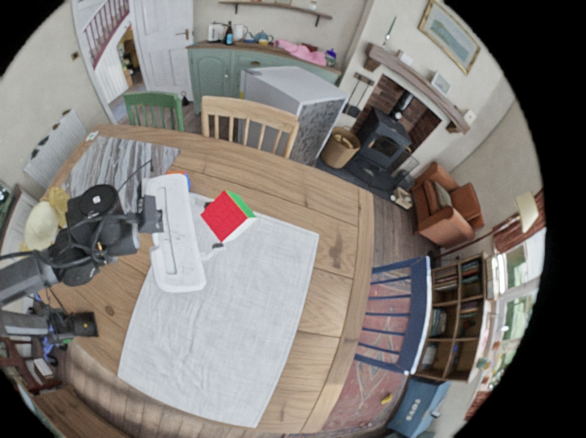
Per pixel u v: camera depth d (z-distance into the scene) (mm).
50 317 178
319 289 440
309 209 534
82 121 1029
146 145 582
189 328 368
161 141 597
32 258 98
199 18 913
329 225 520
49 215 172
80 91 793
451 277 941
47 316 166
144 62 1333
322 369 348
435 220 1102
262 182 556
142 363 305
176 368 317
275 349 367
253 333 380
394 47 553
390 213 1517
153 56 1271
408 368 246
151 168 276
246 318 394
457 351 515
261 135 649
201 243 457
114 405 550
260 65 1112
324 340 384
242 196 528
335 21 714
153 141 595
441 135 926
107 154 554
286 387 323
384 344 988
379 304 1132
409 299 1156
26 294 76
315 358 362
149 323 356
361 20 565
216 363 338
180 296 397
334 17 676
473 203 813
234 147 608
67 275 132
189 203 275
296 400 305
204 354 345
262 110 551
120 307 359
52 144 730
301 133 854
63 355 597
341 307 423
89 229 141
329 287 444
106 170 521
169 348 338
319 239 498
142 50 1154
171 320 369
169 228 246
